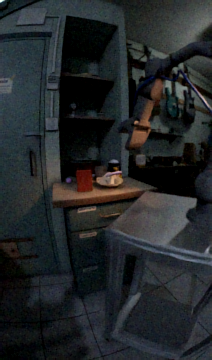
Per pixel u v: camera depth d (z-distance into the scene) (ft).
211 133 8.589
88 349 1.319
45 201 2.757
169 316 1.400
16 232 2.649
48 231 2.901
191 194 6.551
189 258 0.690
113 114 3.355
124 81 2.820
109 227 1.017
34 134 2.331
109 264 1.055
